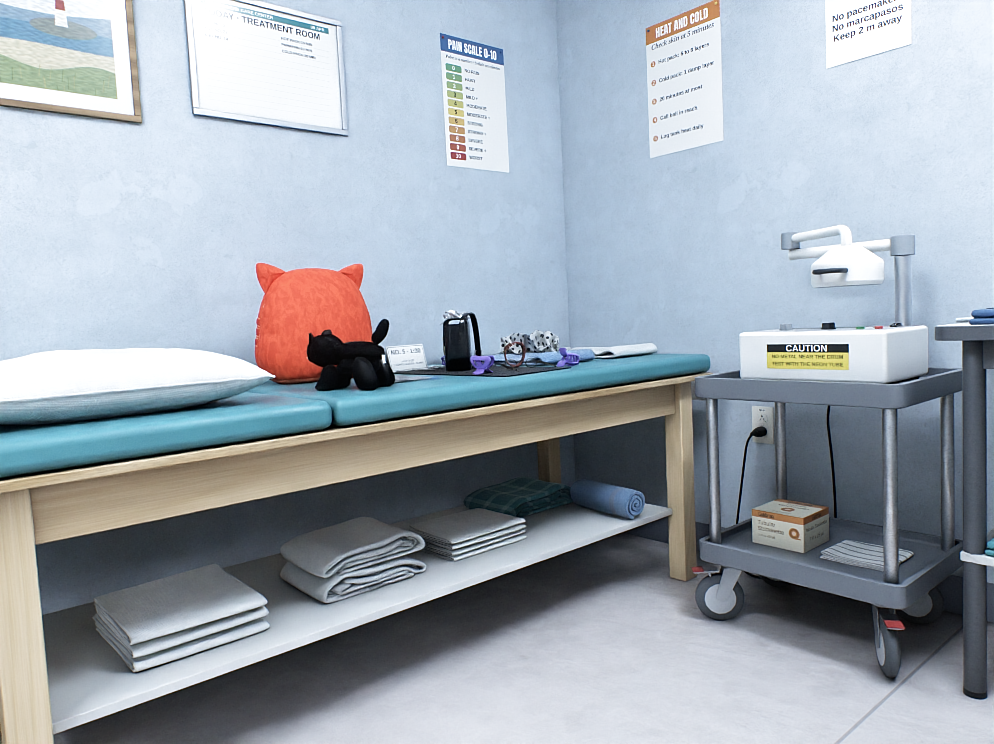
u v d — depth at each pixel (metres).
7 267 1.635
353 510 2.225
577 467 2.856
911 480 1.933
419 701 1.573
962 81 1.769
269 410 1.297
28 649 1.084
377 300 2.264
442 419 1.539
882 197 1.929
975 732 1.363
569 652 1.766
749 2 2.163
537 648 1.796
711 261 2.331
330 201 2.152
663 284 2.478
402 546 1.711
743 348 1.867
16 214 1.644
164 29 1.840
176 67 1.861
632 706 1.511
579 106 2.695
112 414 1.235
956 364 1.830
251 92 1.983
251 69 1.982
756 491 2.279
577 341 2.800
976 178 1.764
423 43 2.355
